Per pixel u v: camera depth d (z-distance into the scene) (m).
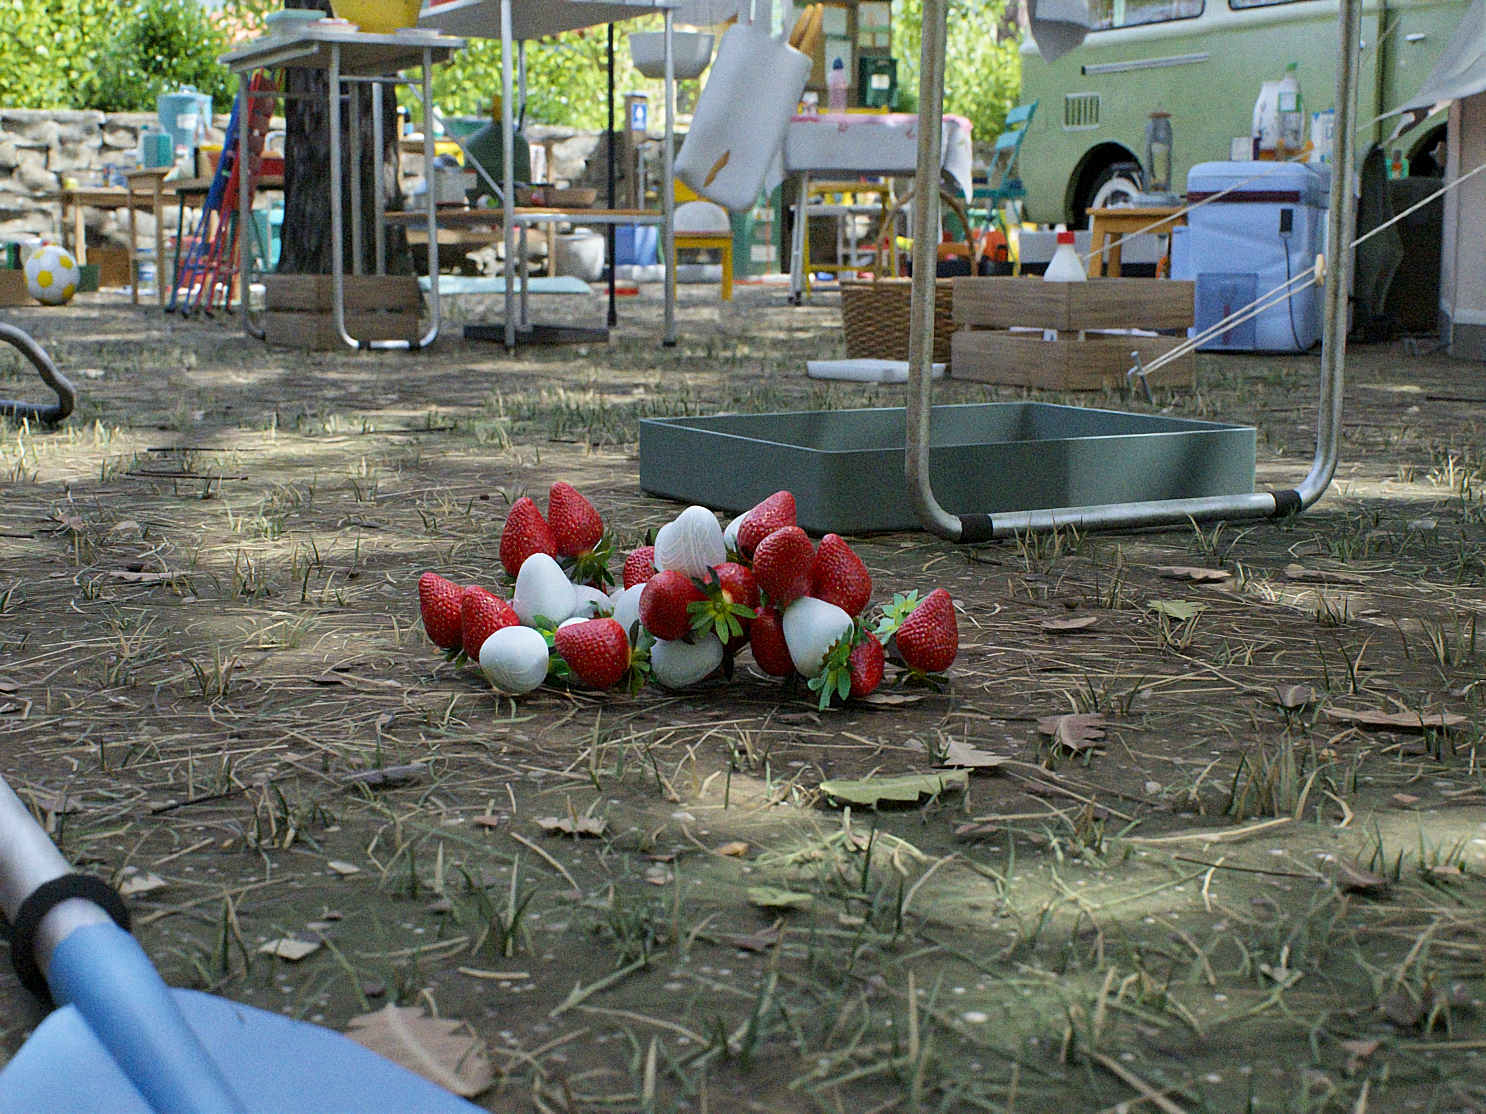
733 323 6.859
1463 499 2.224
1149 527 1.991
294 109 6.964
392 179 7.062
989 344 4.002
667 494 2.165
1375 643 1.391
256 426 3.043
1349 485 2.343
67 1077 0.614
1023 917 0.839
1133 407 3.441
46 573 1.698
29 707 1.201
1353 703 1.232
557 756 1.076
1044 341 3.828
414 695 1.246
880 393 3.692
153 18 13.192
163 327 6.438
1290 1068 0.685
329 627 1.466
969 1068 0.684
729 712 1.203
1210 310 5.070
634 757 1.098
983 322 4.018
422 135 13.175
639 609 1.217
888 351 4.345
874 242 14.968
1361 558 1.797
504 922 0.831
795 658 1.183
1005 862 0.915
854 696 1.209
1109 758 1.101
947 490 1.947
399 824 0.933
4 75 13.352
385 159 7.043
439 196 5.637
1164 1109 0.653
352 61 5.451
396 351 5.161
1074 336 3.788
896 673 1.239
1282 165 4.877
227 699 1.235
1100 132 11.104
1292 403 3.502
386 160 7.056
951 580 1.674
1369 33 9.327
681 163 6.317
